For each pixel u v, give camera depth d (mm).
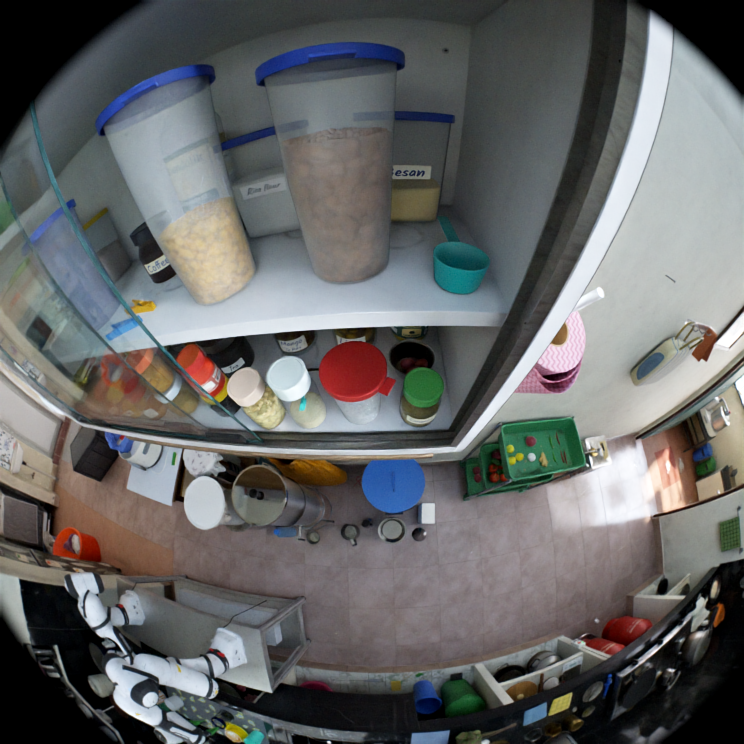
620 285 450
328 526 1592
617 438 1858
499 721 346
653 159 172
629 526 1398
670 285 407
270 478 915
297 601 1175
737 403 1027
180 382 382
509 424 1132
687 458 1617
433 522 1384
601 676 356
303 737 343
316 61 62
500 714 380
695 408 1324
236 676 497
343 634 1160
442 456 1664
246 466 1581
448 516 1631
